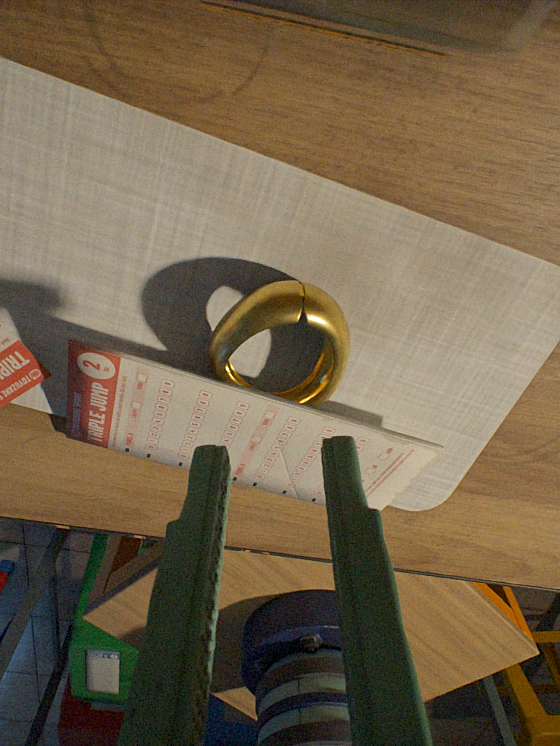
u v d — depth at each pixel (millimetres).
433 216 233
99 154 218
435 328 257
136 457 306
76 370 247
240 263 241
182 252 239
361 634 116
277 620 557
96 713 1537
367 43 167
